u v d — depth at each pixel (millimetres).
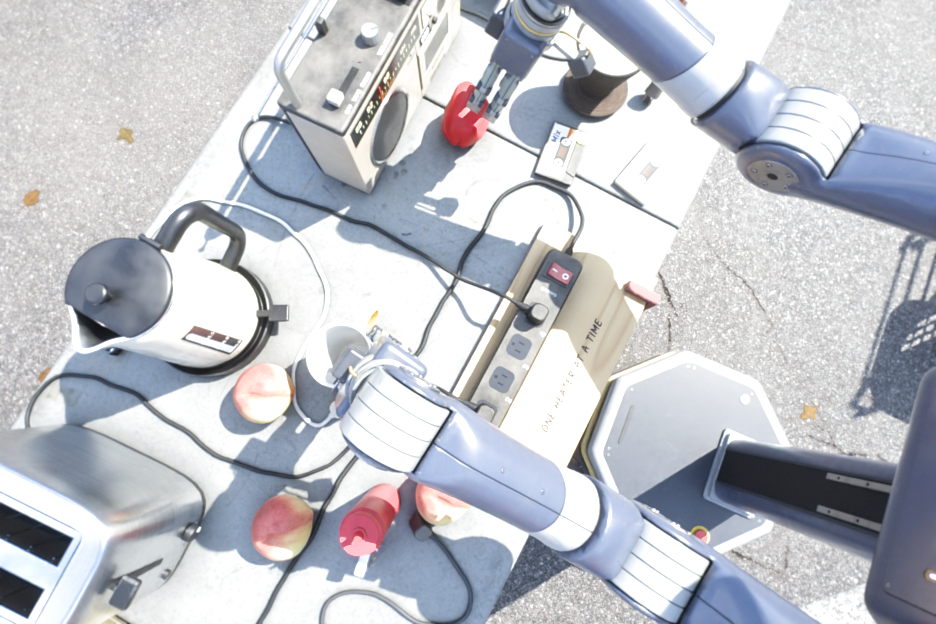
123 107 1596
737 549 1412
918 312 1540
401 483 715
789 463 955
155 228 764
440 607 688
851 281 1552
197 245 767
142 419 722
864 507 756
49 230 1524
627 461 1194
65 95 1599
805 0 1717
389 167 795
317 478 713
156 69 1621
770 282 1546
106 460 631
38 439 606
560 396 725
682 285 1538
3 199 1537
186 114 1597
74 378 729
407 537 703
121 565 543
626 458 1195
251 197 781
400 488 713
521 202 790
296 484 711
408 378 353
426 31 701
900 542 470
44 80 1606
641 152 797
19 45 1625
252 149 795
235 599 684
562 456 711
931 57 1691
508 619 1369
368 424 341
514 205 789
